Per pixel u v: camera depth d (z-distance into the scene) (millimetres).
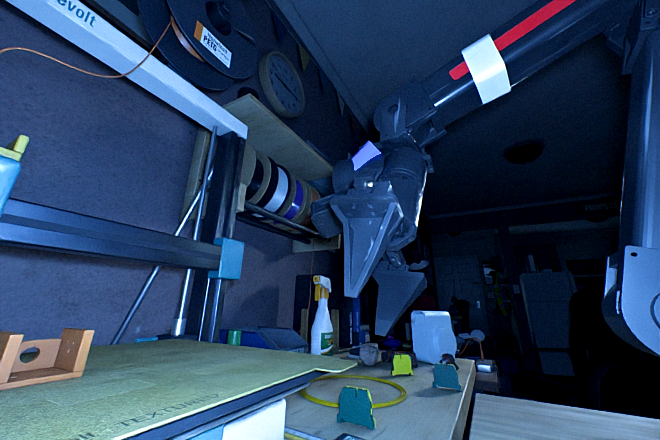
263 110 830
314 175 1243
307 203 966
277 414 247
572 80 1893
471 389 606
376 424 354
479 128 2418
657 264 183
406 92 339
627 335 196
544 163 2984
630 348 1482
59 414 112
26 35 543
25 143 227
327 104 1771
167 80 430
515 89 1980
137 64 394
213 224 480
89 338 174
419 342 760
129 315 469
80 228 285
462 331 2733
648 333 177
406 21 1519
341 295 956
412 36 1603
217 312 449
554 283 3744
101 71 651
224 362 216
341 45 1666
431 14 1481
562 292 3676
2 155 215
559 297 3676
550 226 5272
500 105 2139
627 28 289
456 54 1713
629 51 256
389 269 317
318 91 1682
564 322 3578
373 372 629
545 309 3708
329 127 1746
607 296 222
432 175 3300
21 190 506
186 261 383
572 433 248
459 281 6322
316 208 336
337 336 902
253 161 736
